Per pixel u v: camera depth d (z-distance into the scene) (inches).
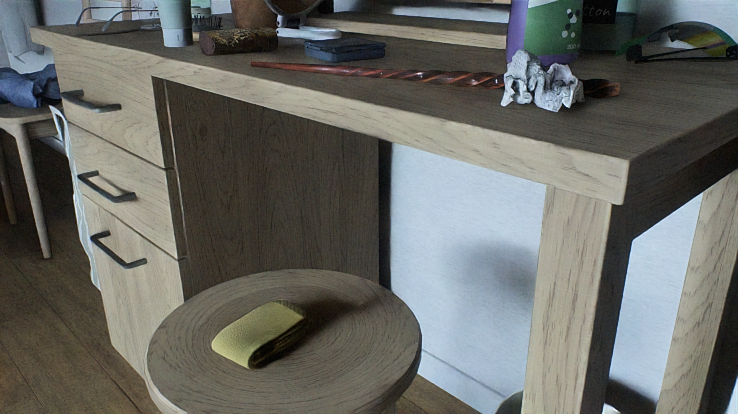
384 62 26.11
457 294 46.79
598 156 13.57
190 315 28.95
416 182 46.80
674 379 31.22
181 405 23.07
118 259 40.47
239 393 23.69
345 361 25.54
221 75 24.67
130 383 51.36
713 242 27.97
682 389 31.05
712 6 28.86
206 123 35.47
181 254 36.74
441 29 32.13
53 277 68.82
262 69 24.61
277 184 40.41
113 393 50.18
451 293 47.25
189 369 25.11
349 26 37.15
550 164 14.50
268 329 26.16
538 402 19.16
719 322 28.79
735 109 17.70
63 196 92.77
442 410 48.02
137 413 47.93
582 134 15.10
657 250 34.08
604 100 18.75
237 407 22.94
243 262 40.17
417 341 26.85
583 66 24.78
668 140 14.60
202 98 34.85
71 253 74.50
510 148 15.23
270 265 41.90
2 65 124.69
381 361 25.52
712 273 28.38
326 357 25.81
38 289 66.30
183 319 28.63
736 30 28.39
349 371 24.91
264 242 40.97
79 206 62.56
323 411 22.71
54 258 73.26
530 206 39.61
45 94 70.00
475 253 44.27
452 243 45.72
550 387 18.64
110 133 39.21
